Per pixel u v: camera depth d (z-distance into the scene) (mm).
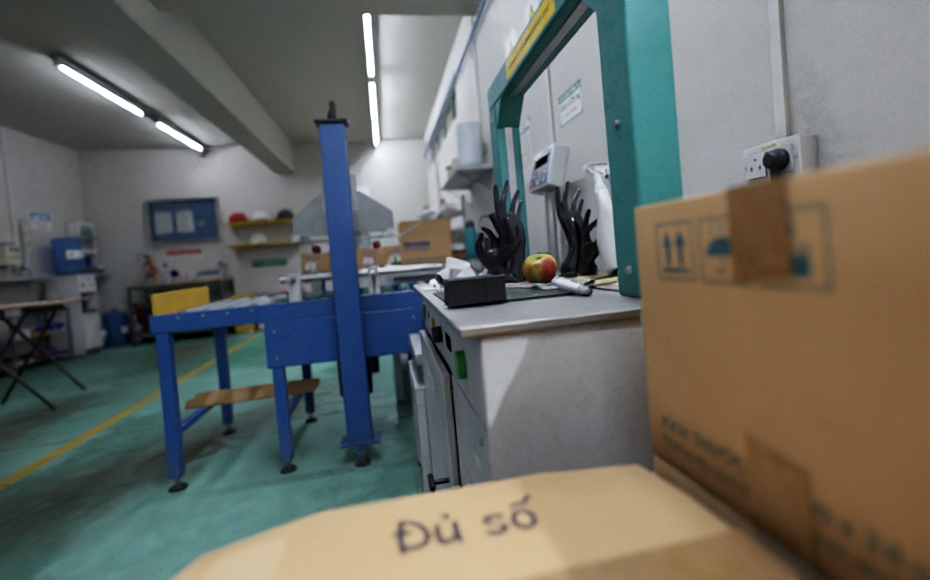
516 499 387
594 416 561
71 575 1349
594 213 1612
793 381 283
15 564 1435
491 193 3003
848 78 719
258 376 3599
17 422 2945
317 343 1890
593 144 1572
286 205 6611
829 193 249
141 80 4108
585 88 1592
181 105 4776
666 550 309
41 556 1461
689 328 376
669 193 628
